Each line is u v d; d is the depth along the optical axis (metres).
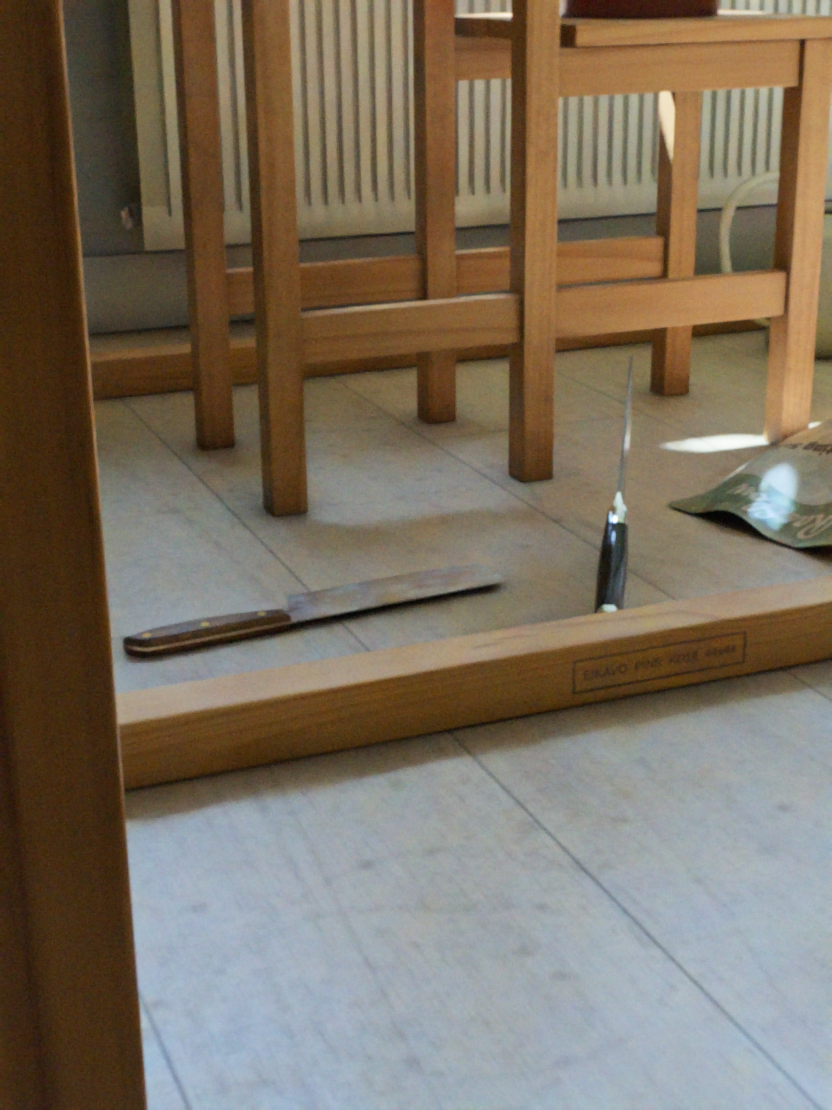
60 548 0.208
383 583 1.294
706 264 2.492
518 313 1.509
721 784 0.993
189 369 1.897
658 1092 0.727
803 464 1.496
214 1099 0.727
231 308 1.646
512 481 1.564
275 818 0.961
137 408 1.833
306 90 2.072
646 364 1.995
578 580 1.317
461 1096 0.726
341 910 0.868
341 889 0.888
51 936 0.224
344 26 2.064
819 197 1.581
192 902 0.878
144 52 1.990
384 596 1.267
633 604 1.267
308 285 1.668
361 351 1.464
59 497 0.206
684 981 0.805
